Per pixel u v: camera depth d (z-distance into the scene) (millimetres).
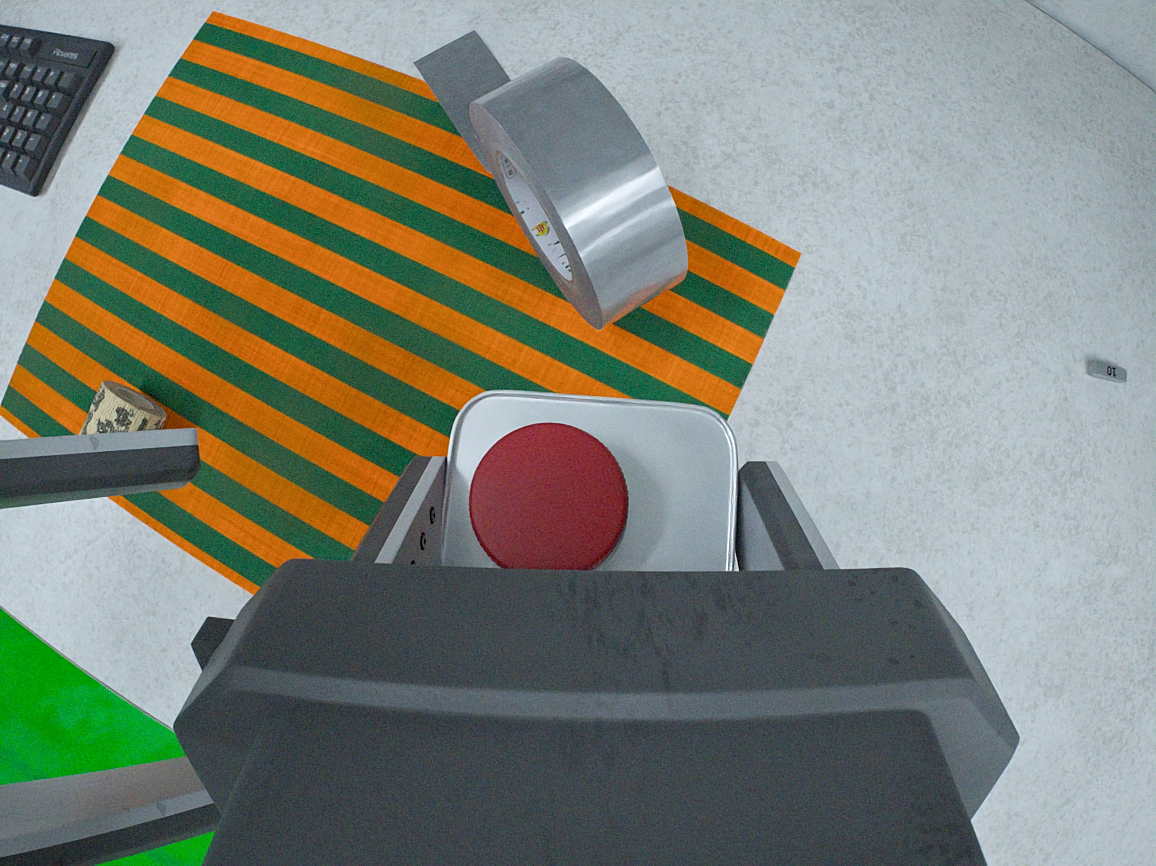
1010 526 415
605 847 58
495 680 75
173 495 411
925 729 69
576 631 82
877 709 71
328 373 417
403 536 120
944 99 438
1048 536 414
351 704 73
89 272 422
